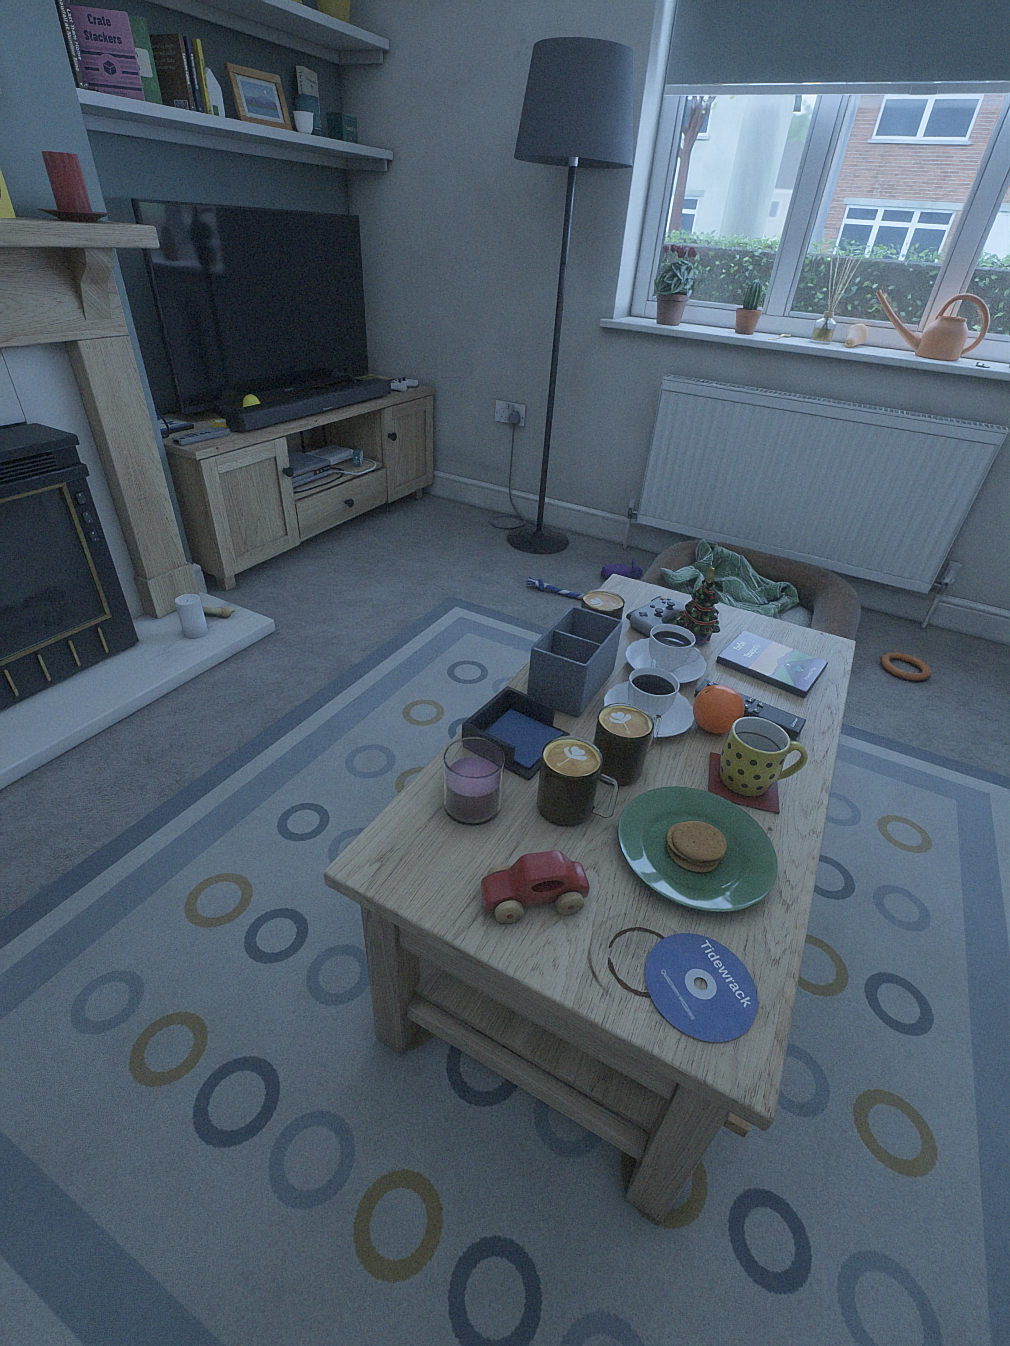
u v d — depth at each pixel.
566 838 0.844
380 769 1.563
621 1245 0.856
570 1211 0.883
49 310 1.479
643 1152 0.834
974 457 2.007
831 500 2.262
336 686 1.825
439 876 0.783
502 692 1.021
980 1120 1.009
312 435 2.898
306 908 1.239
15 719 1.573
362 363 2.738
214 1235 0.839
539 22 2.069
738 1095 0.603
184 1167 0.896
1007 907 1.345
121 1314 0.774
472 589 2.376
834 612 2.034
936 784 1.646
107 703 1.644
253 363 2.264
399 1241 0.845
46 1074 0.979
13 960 1.120
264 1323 0.775
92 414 1.661
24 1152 0.898
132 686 1.707
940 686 2.038
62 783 1.472
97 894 1.236
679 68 2.042
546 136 1.879
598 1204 0.891
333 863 0.788
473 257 2.529
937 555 2.186
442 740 1.664
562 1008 0.667
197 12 1.921
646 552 2.754
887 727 1.844
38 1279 0.794
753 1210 0.896
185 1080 0.984
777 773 0.894
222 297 2.082
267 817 1.418
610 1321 0.796
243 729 1.663
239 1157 0.909
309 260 2.332
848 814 1.538
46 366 1.556
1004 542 2.156
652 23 1.941
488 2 2.107
